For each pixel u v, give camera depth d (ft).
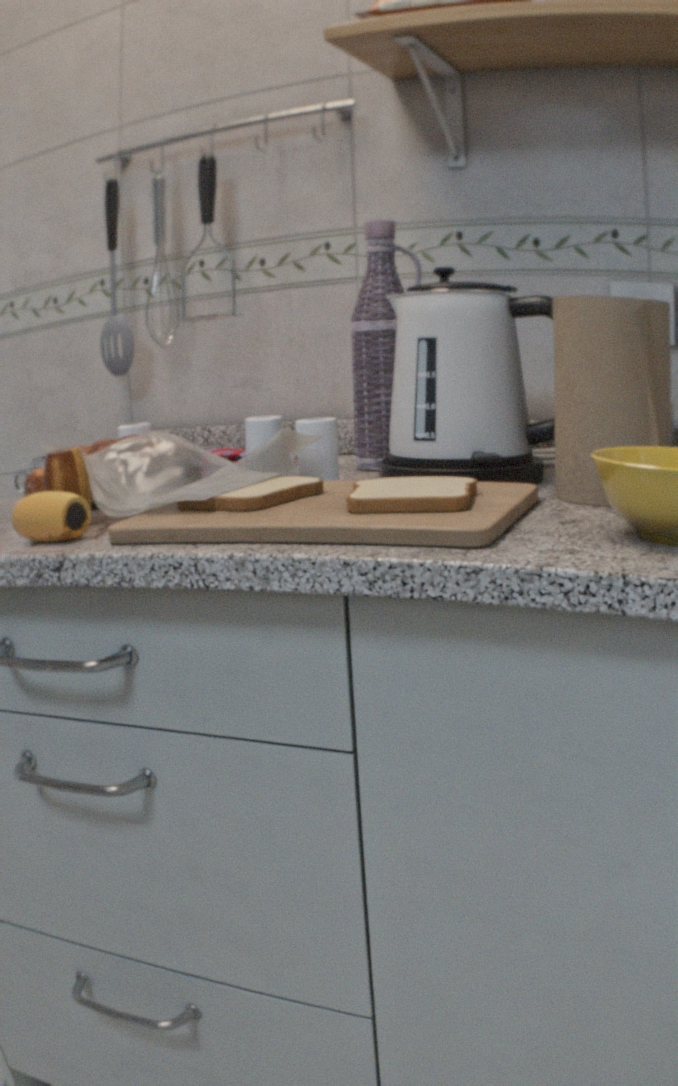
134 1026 3.456
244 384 4.180
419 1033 2.930
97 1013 3.512
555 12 2.374
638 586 1.971
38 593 2.719
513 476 3.030
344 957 2.897
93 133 3.783
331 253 3.756
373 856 2.689
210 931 3.060
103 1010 3.252
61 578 2.499
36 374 4.524
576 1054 2.751
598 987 2.616
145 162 3.790
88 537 2.657
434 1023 2.889
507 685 2.324
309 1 3.164
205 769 2.770
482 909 2.637
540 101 3.139
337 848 2.722
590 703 2.267
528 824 2.470
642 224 3.268
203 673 2.625
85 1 3.399
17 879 3.337
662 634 2.129
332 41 2.680
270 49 3.339
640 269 3.363
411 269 3.681
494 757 2.421
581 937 2.563
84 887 3.204
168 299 4.099
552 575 2.030
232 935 3.030
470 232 3.522
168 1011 3.333
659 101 2.975
